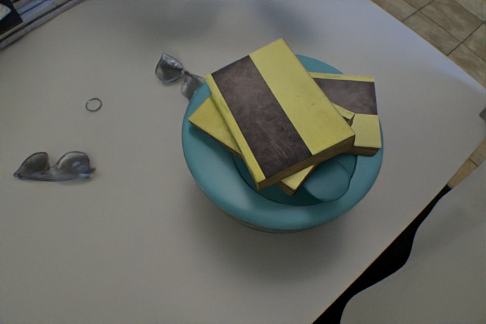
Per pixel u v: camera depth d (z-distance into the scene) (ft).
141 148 1.949
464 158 1.959
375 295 1.289
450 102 2.145
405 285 1.078
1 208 1.763
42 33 2.370
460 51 5.709
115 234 1.720
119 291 1.595
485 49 5.775
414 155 1.961
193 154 1.348
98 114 2.051
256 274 1.644
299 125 1.159
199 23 2.422
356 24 2.448
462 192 1.508
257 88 1.278
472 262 0.760
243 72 1.330
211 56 2.281
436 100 2.149
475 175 1.480
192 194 1.826
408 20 6.011
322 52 2.315
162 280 1.623
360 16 2.489
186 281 1.624
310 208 1.253
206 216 1.771
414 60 2.302
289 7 2.516
